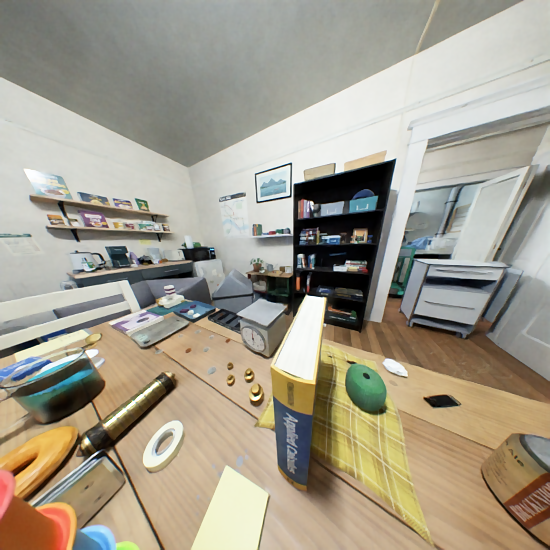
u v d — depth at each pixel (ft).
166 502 0.597
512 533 0.513
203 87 3.618
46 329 1.695
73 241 4.397
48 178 3.772
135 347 1.529
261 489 0.606
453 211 8.044
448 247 7.607
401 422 0.834
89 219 4.445
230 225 7.156
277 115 4.479
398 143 3.598
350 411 0.892
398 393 0.991
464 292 3.820
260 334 1.252
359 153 4.034
